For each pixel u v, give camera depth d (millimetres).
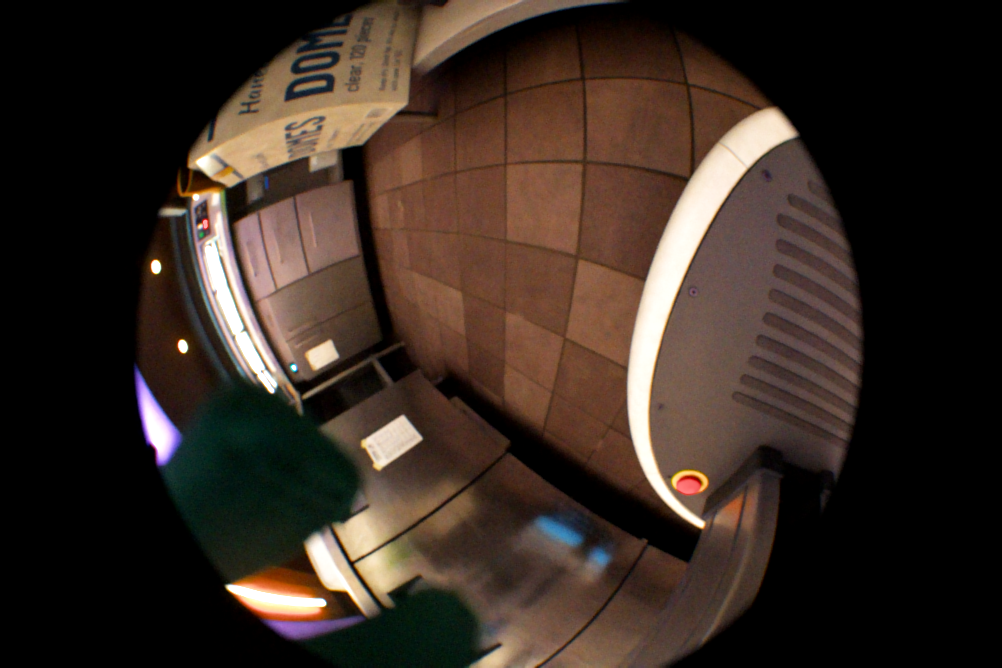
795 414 61
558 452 811
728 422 124
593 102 228
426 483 639
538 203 441
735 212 72
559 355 605
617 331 451
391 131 651
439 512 560
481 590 358
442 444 768
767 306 77
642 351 176
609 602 277
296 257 896
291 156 231
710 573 51
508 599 333
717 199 78
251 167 151
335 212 960
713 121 105
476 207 571
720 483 136
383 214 1020
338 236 1049
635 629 159
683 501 182
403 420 843
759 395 95
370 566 366
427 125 515
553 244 470
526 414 851
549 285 530
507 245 562
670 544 518
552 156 357
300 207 776
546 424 787
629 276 380
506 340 740
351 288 1247
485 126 404
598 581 348
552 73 221
